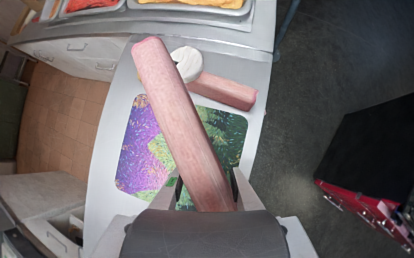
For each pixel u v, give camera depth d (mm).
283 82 1263
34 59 1786
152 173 401
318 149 1156
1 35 1166
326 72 1215
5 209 493
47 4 477
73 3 435
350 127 945
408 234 283
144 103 426
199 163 121
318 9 1291
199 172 120
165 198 105
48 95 1614
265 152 1219
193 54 297
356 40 1192
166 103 125
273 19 410
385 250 804
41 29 575
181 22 446
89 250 399
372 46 1152
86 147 1435
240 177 130
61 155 1476
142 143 414
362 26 1192
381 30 1139
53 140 1517
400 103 501
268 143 1224
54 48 728
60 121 1528
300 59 1263
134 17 438
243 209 95
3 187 637
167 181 126
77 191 1166
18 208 580
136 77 442
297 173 1160
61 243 522
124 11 464
